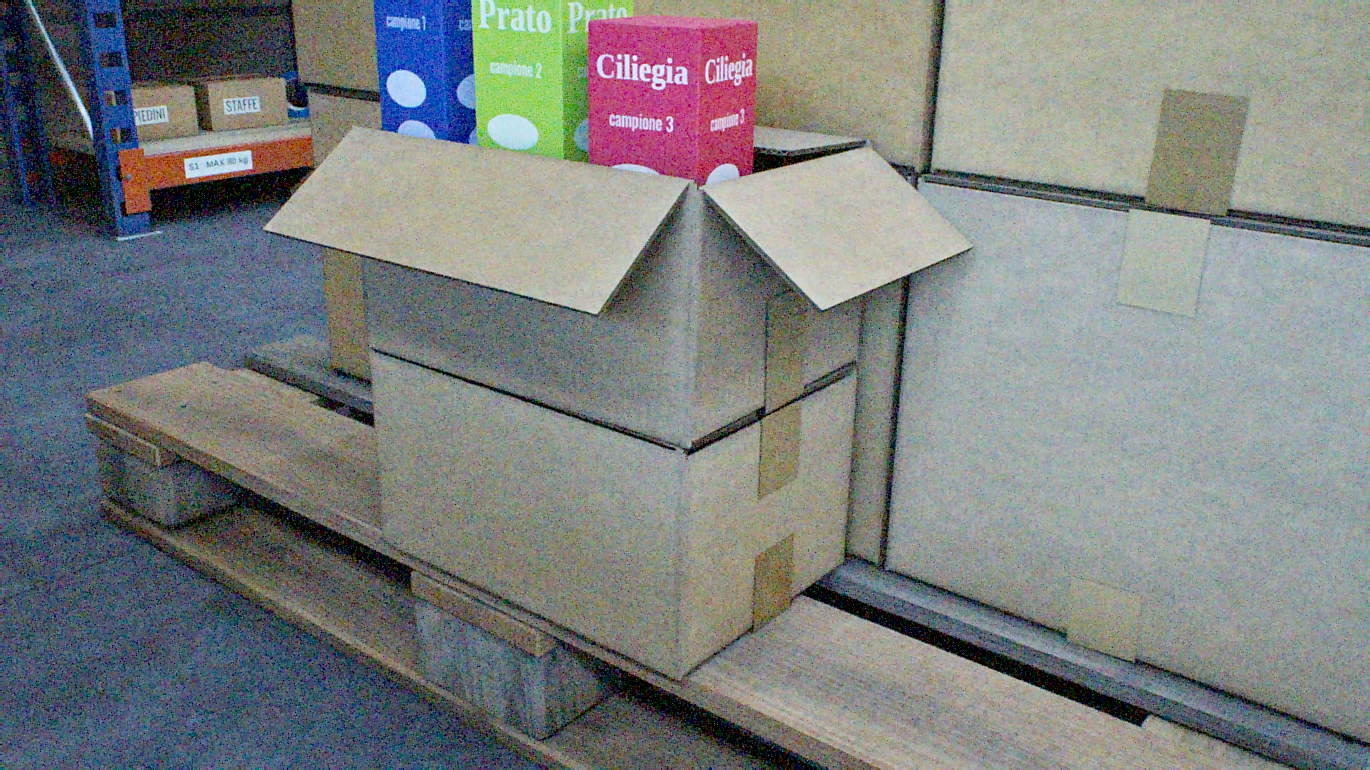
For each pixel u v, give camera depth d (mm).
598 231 681
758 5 870
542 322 782
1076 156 760
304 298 2116
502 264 694
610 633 820
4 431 1533
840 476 901
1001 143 789
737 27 705
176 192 2954
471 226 726
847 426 892
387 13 819
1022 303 804
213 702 1002
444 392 865
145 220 2531
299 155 2792
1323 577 727
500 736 949
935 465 879
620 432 764
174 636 1094
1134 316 758
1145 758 726
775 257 669
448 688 978
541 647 893
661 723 950
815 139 819
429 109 812
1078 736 745
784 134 841
